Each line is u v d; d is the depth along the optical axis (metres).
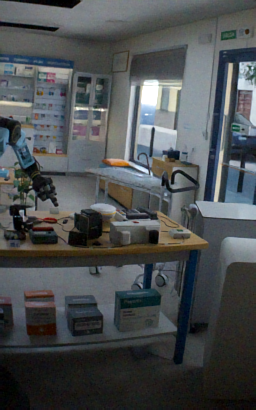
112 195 6.248
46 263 1.863
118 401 1.825
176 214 4.903
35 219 2.202
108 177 3.703
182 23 5.503
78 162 7.799
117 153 7.496
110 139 7.884
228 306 1.858
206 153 4.848
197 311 2.675
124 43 7.551
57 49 7.784
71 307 2.246
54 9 5.139
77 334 2.100
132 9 4.882
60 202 5.809
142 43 6.778
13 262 1.788
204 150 4.891
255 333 1.864
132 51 7.157
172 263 4.010
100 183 6.799
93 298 2.362
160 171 5.059
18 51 7.442
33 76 7.382
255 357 1.874
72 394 1.819
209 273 2.657
